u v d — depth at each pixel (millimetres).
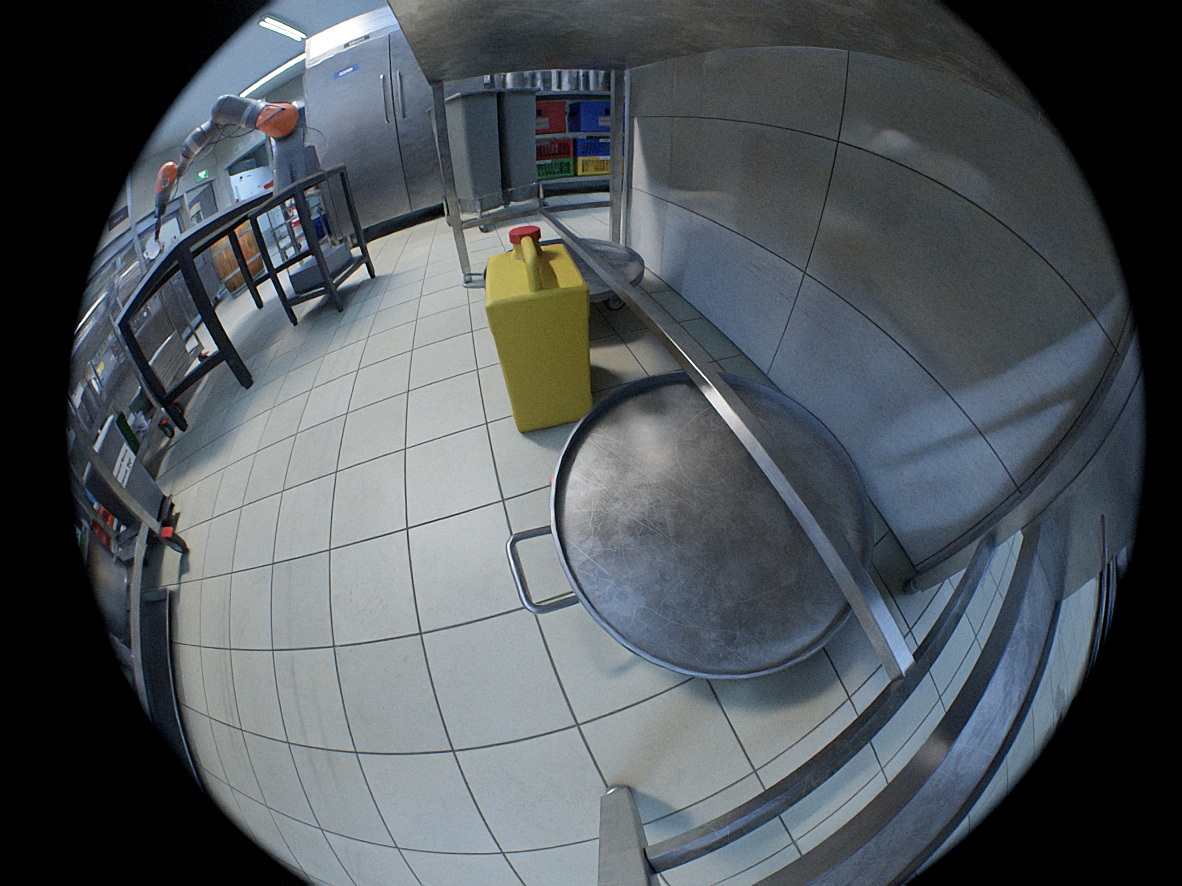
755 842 176
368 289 1255
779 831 181
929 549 414
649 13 257
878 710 157
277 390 801
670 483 483
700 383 448
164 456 553
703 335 928
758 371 829
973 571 220
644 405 585
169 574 278
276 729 203
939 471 388
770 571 390
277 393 791
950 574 318
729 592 376
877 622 217
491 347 884
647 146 893
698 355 465
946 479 373
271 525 492
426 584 471
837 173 394
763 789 249
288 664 311
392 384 793
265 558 438
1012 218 125
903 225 326
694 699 367
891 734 248
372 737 276
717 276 862
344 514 539
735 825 113
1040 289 125
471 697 359
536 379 588
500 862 160
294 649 337
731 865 148
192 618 250
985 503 289
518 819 229
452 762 281
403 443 663
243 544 443
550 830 220
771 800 125
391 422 703
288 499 543
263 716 207
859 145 317
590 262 716
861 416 552
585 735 334
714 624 350
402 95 1186
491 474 619
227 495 516
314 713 267
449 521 551
